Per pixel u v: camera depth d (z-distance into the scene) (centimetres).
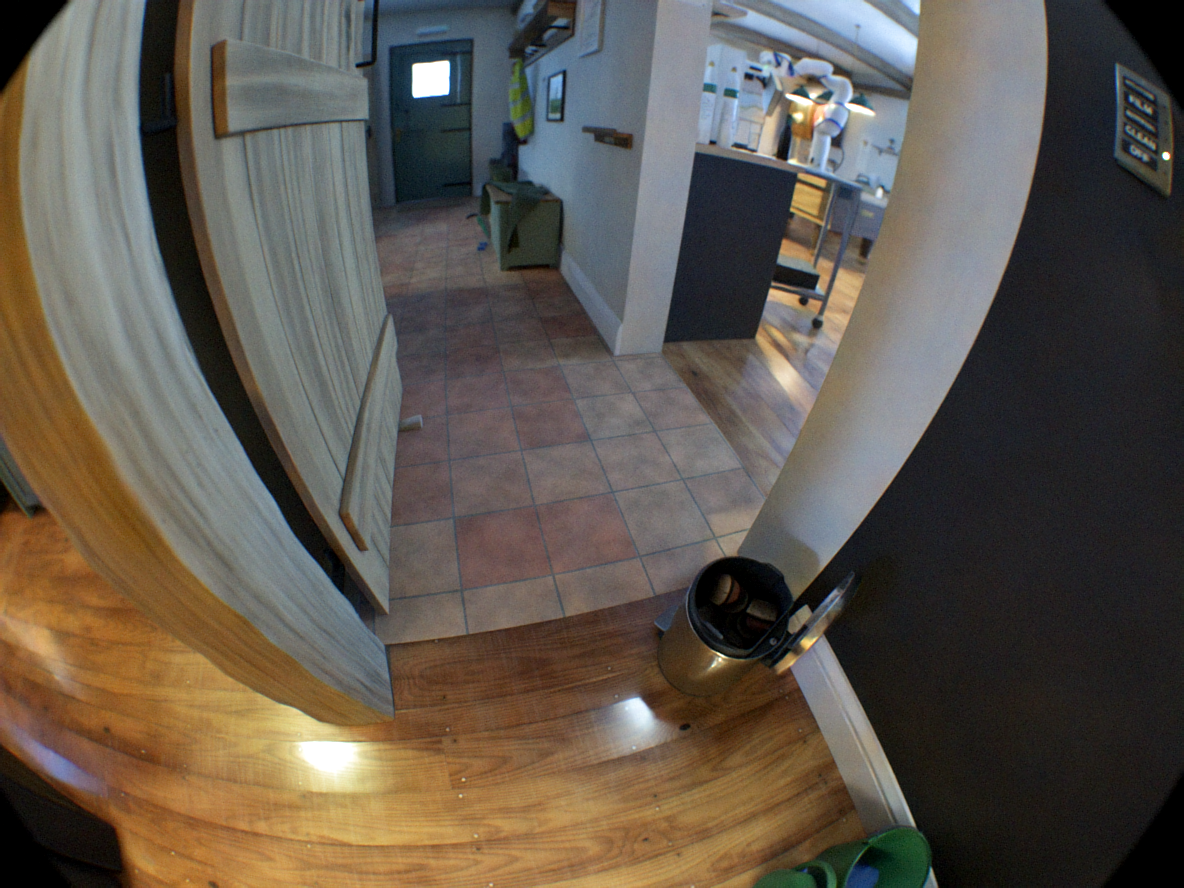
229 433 37.9
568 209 224.3
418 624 90.3
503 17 304.1
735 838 56.8
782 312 239.1
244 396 52.4
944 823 35.0
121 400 19.4
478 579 101.1
